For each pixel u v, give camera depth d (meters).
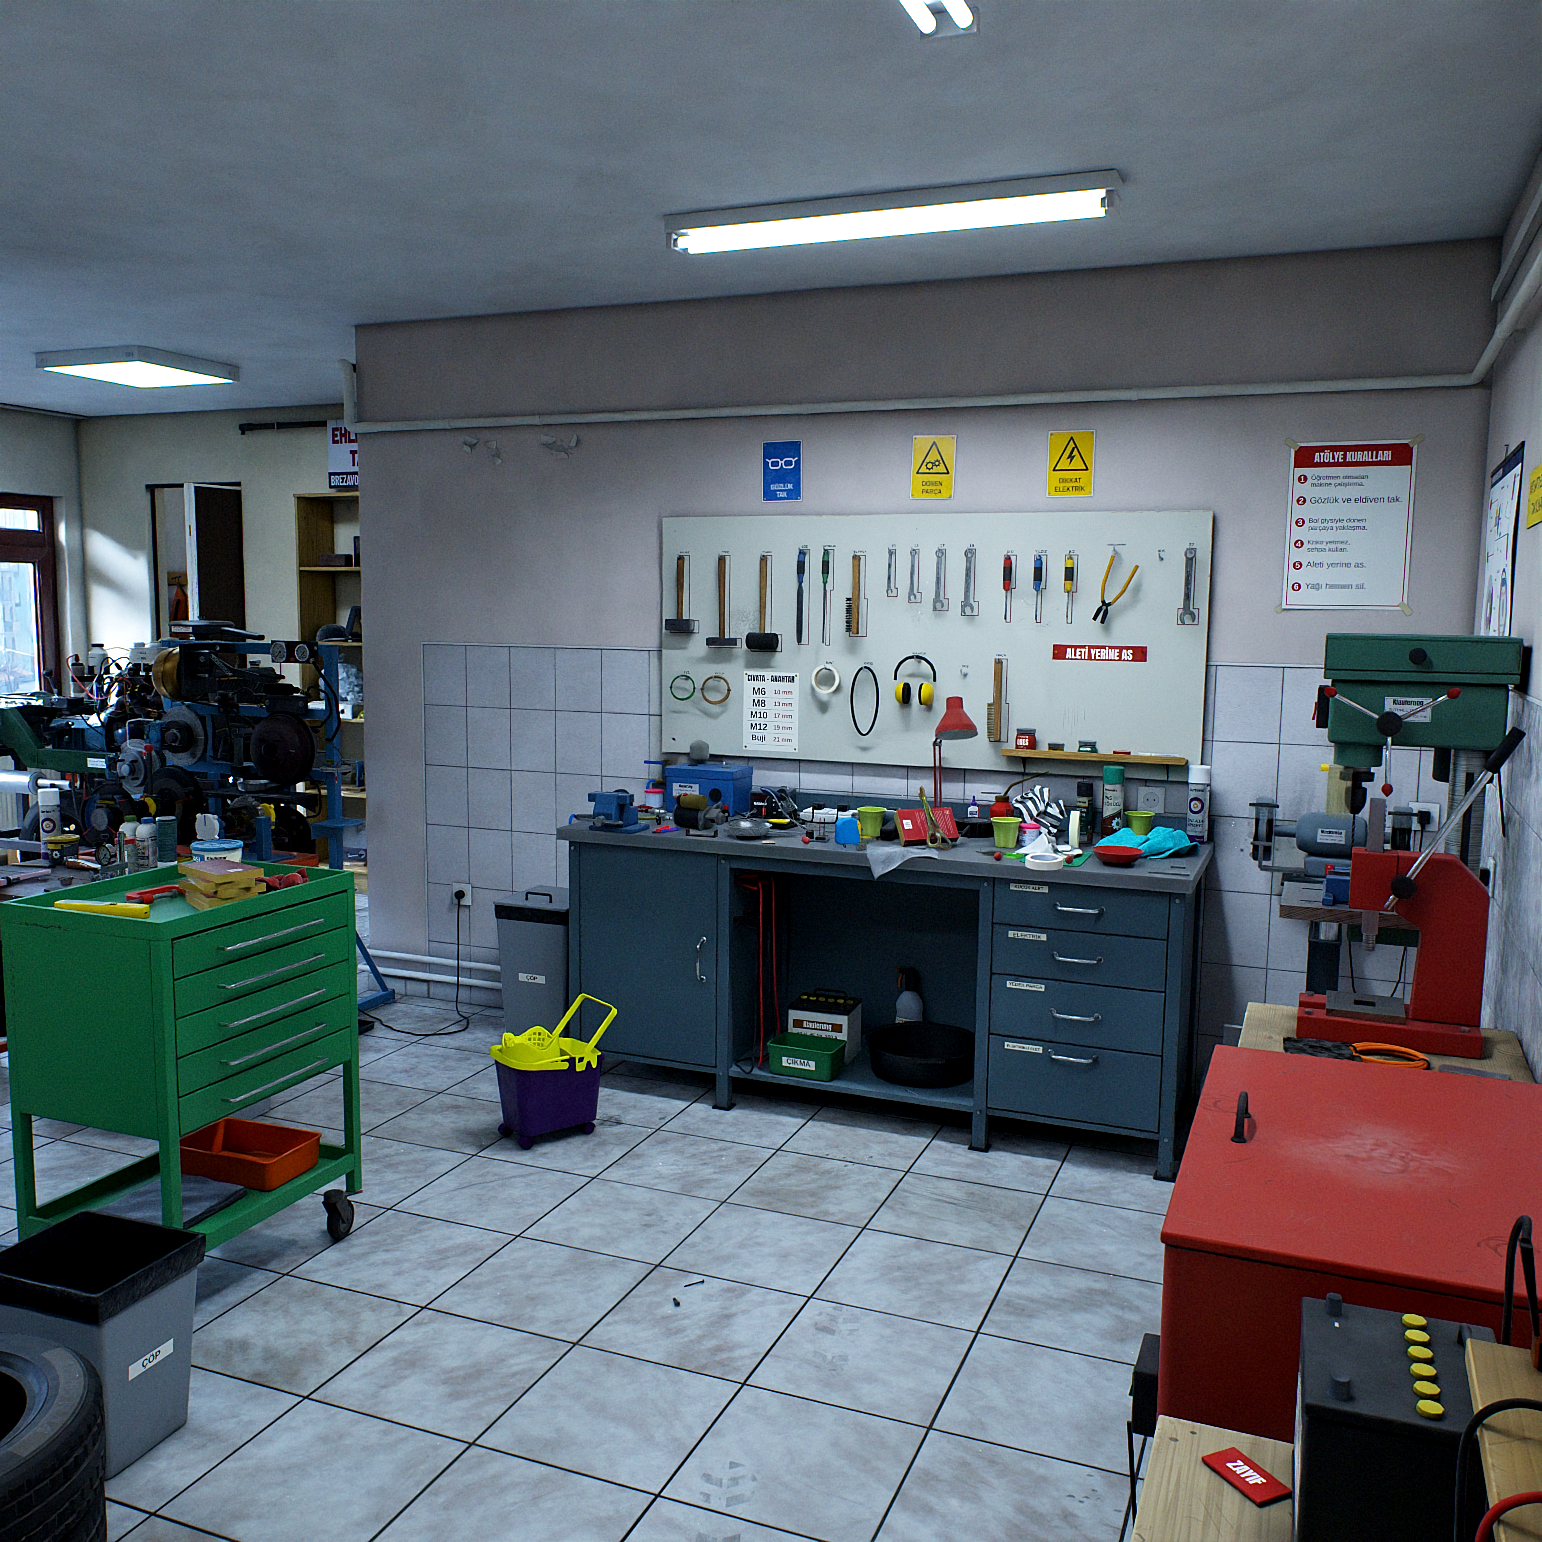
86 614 8.597
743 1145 4.205
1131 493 4.457
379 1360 2.996
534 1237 3.582
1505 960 2.979
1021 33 2.616
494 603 5.393
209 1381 2.908
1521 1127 1.934
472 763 5.510
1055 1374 2.973
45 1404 2.211
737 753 5.038
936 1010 4.757
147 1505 2.510
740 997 4.589
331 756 5.270
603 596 5.211
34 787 6.139
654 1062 4.592
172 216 3.949
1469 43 2.637
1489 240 4.009
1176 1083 3.953
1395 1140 1.881
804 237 3.813
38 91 2.979
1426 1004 2.648
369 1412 2.804
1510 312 3.076
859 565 4.753
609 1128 4.327
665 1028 4.551
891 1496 2.560
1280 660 4.343
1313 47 2.665
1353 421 4.193
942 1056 4.632
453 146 3.308
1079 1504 2.543
